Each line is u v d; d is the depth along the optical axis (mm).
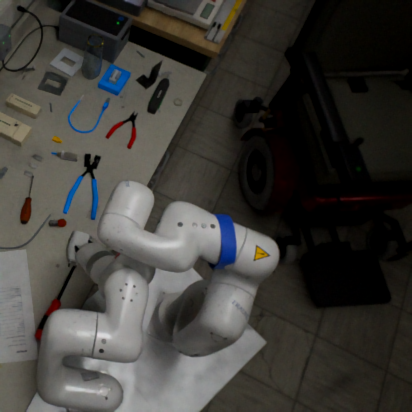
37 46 1556
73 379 954
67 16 1474
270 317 2092
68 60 1533
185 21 1619
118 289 824
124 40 1512
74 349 817
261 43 2788
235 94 2621
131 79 1505
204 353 941
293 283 2161
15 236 1267
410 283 2174
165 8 1608
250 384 1970
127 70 1521
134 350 809
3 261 1235
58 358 847
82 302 1194
